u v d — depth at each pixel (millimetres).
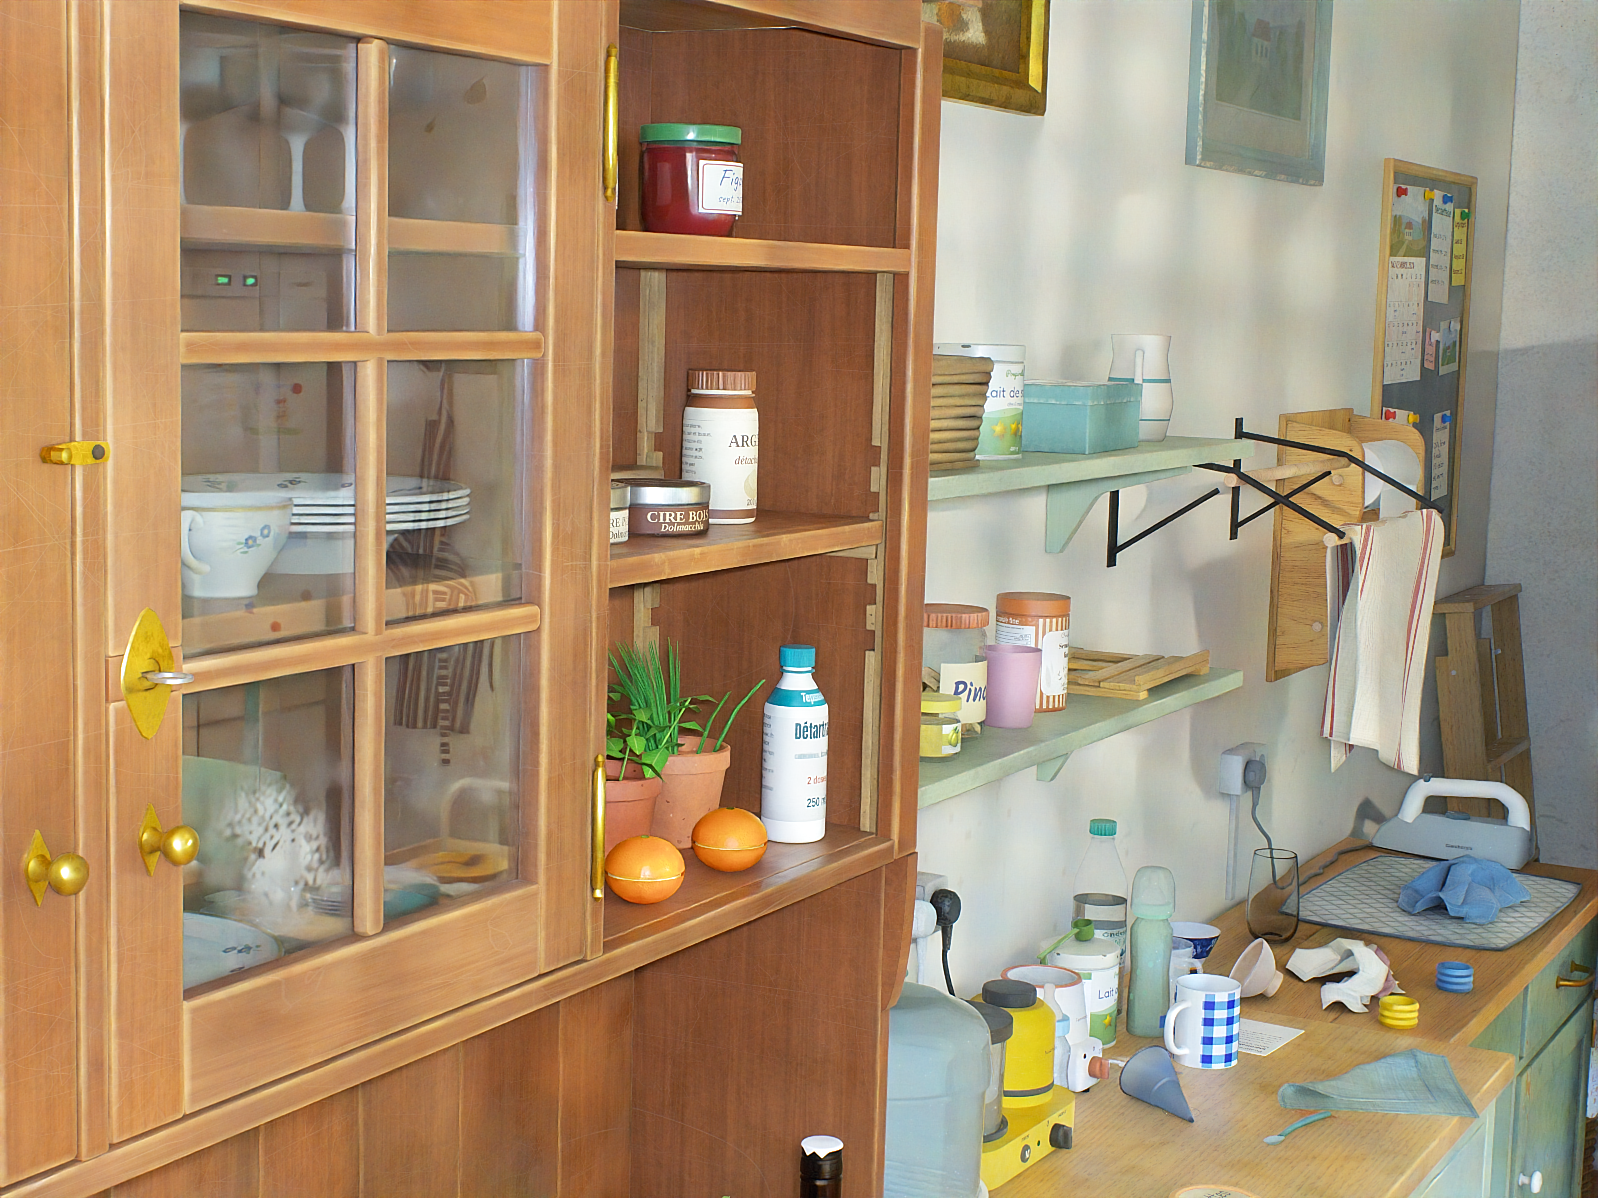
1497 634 5195
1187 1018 3006
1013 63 2936
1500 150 5114
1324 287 4125
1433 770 5053
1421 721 4934
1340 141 4136
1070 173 3139
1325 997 3363
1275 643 4007
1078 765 3332
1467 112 4853
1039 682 2814
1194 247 3560
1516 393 5228
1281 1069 3011
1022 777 3166
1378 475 3689
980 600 3005
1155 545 3522
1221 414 3724
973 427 2477
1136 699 2926
